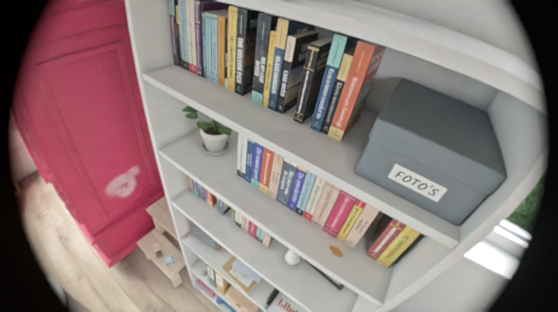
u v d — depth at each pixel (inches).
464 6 16.75
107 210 53.67
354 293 30.24
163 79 23.90
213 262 43.04
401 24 12.37
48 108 34.37
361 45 14.95
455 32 15.98
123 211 58.25
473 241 12.06
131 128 50.72
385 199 14.93
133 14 20.98
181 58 26.24
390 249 21.07
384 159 14.67
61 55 32.91
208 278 53.43
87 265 61.49
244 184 28.57
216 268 42.24
